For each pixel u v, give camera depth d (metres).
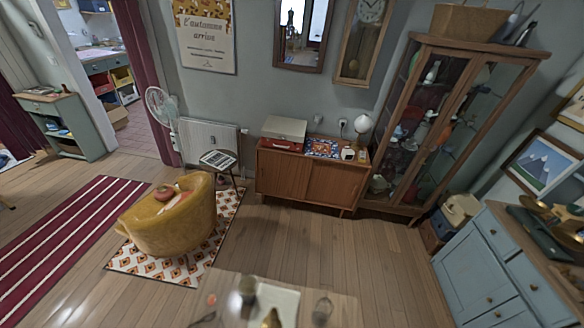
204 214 1.517
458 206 1.907
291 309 0.964
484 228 1.515
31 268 1.654
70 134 2.442
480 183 2.177
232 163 2.063
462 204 1.910
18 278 1.592
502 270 1.325
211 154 2.120
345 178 1.979
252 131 2.331
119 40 4.092
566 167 1.485
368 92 1.899
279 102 2.085
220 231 2.069
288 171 2.012
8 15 1.996
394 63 1.733
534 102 1.741
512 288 1.250
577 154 1.428
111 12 3.842
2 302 1.470
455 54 1.312
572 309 0.983
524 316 1.165
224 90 2.101
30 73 2.294
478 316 1.435
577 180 1.307
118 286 1.619
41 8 1.916
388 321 1.608
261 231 2.120
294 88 1.981
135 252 1.829
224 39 1.815
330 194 2.129
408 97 1.503
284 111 2.133
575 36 1.467
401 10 1.530
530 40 1.516
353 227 2.267
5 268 1.637
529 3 1.406
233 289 1.008
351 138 2.193
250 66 1.926
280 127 1.891
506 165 1.915
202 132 2.315
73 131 2.392
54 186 2.314
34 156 2.648
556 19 1.431
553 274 1.100
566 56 1.537
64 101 2.255
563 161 1.508
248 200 2.424
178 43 1.894
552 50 1.530
